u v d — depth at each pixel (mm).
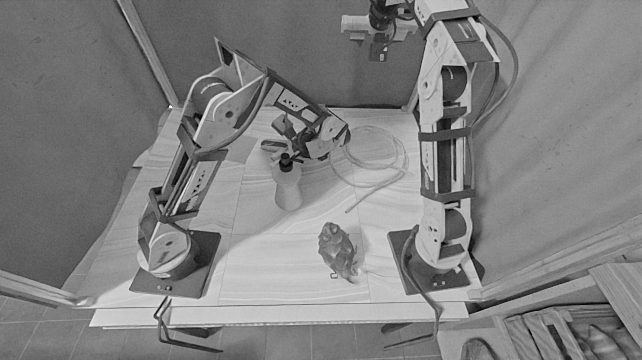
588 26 352
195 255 530
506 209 512
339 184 702
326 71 818
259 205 650
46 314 1125
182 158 421
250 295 519
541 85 423
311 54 777
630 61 320
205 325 519
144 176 690
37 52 455
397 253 571
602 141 347
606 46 342
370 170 737
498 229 528
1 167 392
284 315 502
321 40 743
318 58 787
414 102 877
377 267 565
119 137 657
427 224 486
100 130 596
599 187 341
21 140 418
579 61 373
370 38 738
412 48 771
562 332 566
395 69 831
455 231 459
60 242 497
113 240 577
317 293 527
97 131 587
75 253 531
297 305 514
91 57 548
